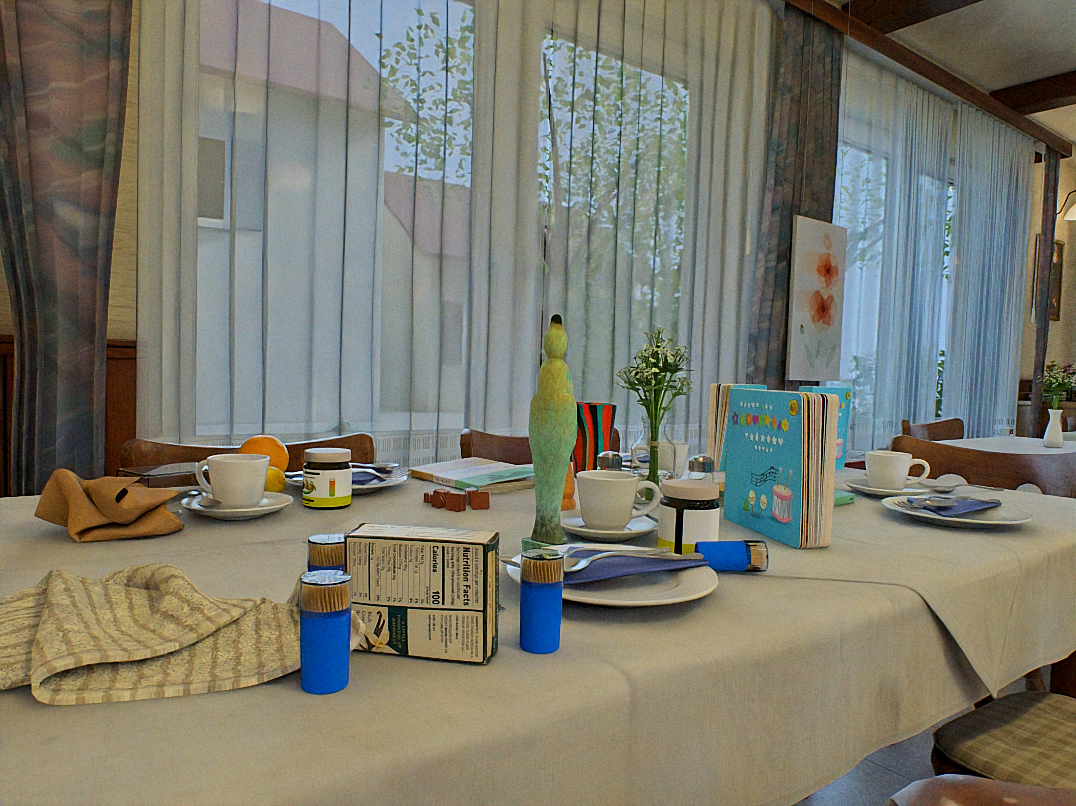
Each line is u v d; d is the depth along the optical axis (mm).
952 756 965
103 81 1532
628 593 670
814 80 2982
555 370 813
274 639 537
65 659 444
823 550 894
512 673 508
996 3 3322
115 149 1568
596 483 898
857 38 3077
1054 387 2461
